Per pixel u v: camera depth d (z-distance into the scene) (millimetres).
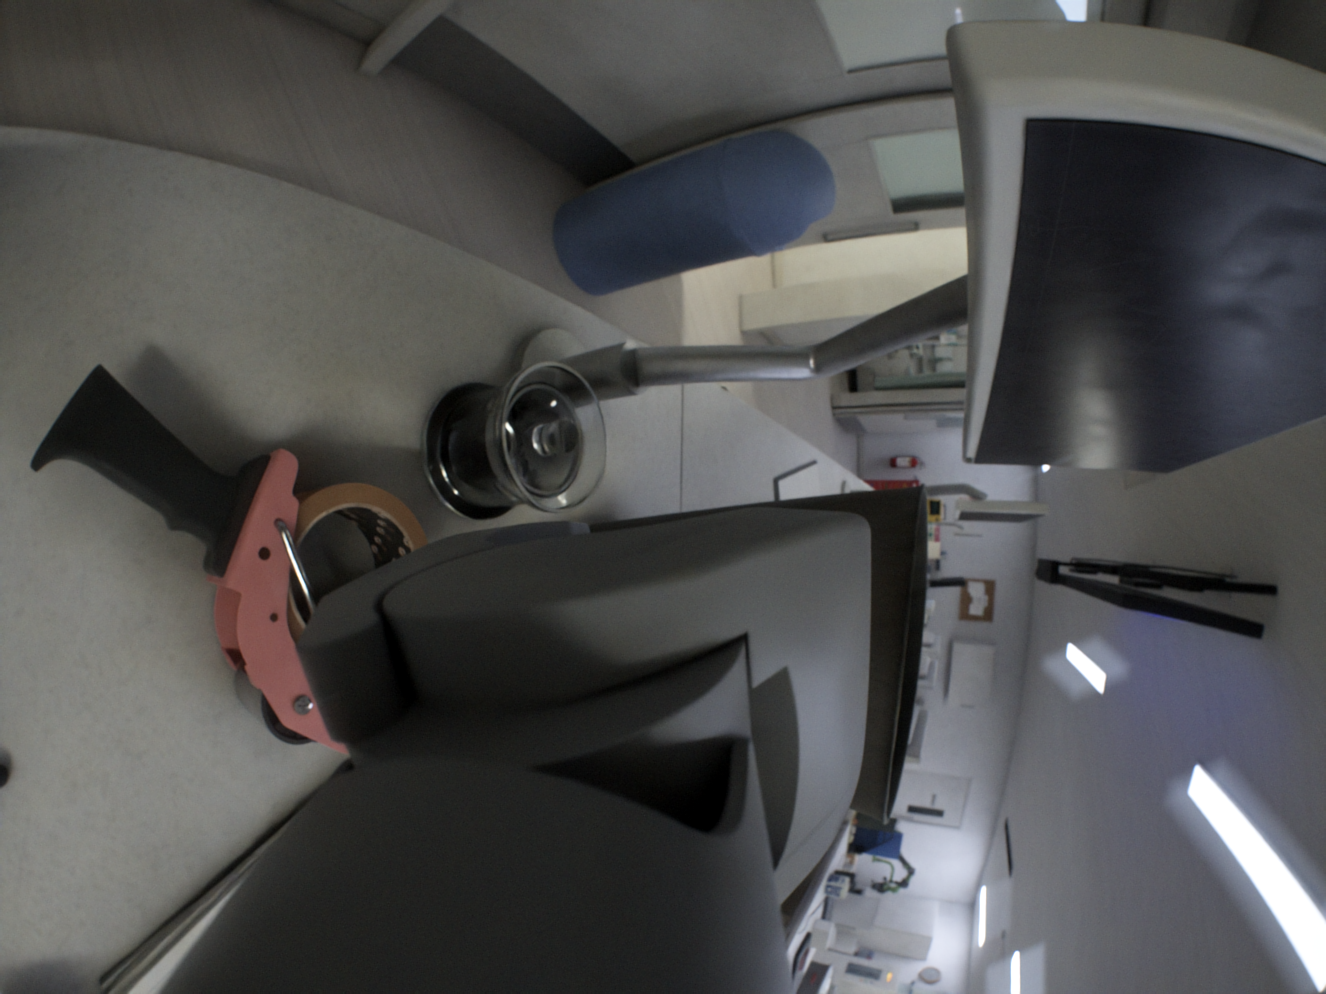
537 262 1650
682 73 1144
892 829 3222
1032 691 5435
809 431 4809
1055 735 3971
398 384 293
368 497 235
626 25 925
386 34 755
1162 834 1524
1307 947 422
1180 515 1738
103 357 128
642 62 1090
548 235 1673
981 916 5526
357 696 53
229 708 209
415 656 58
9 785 88
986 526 6282
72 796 121
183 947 148
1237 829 953
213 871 187
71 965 89
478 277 334
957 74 60
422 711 60
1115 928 1681
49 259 83
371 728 55
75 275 100
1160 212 67
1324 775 597
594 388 381
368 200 1033
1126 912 1628
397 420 296
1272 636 967
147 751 164
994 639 6331
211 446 193
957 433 6355
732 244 1534
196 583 192
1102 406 219
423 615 56
